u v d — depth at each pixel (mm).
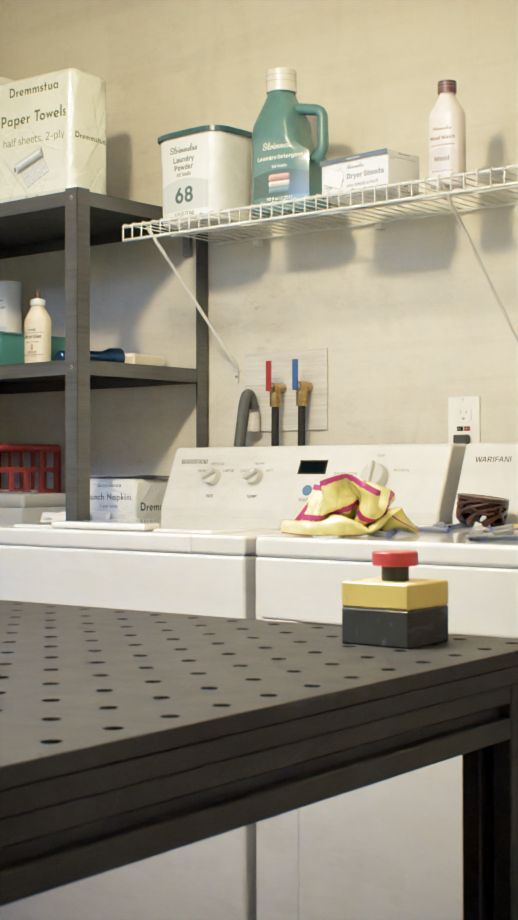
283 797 927
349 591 1216
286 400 2979
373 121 2852
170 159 2887
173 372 3035
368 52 2861
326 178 2628
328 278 2920
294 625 1364
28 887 746
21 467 3247
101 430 3335
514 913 1186
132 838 811
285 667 1074
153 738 810
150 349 3237
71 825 772
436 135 2507
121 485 3035
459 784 1840
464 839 1210
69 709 887
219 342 3021
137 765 800
